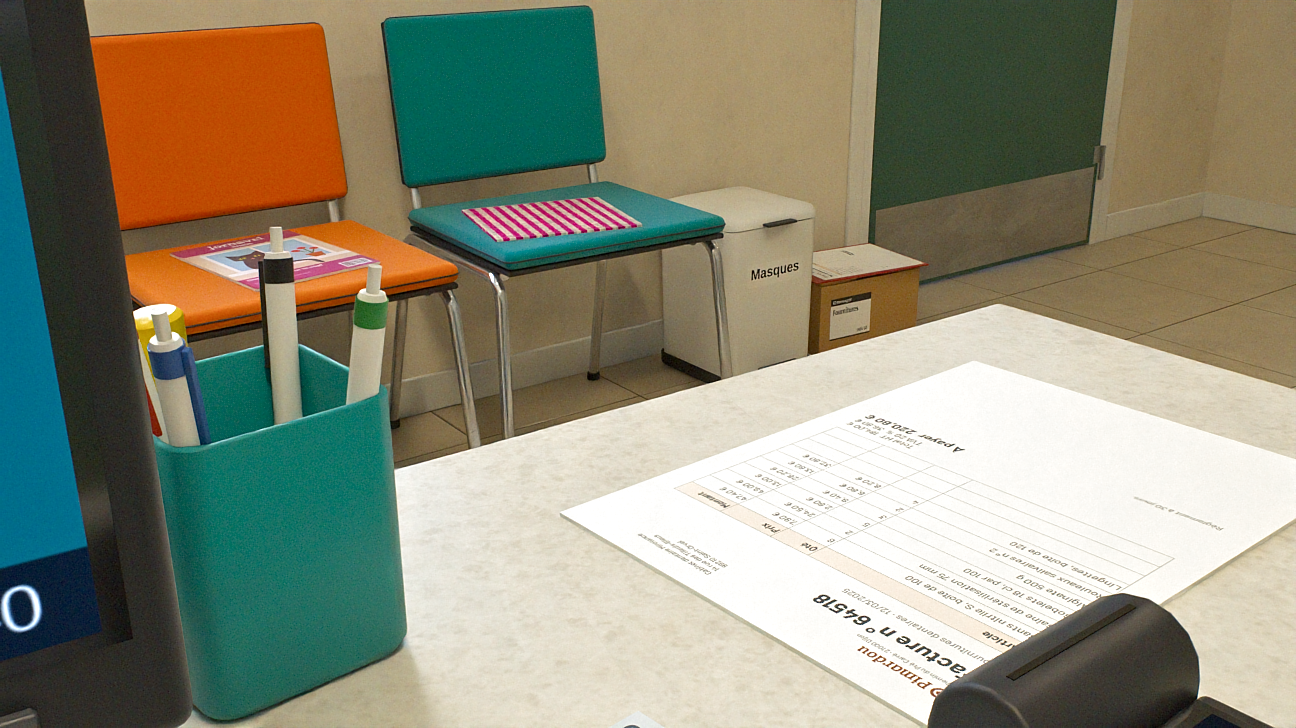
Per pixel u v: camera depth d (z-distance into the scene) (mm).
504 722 420
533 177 2648
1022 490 574
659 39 2737
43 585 227
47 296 214
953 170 3388
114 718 243
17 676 230
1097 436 631
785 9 2917
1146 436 630
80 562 230
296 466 408
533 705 429
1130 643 369
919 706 422
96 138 213
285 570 415
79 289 217
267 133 2150
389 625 450
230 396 469
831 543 529
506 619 480
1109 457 607
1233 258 3676
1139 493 570
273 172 2165
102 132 214
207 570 399
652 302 2927
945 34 3227
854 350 760
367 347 417
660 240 2188
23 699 232
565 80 2459
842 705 427
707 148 2896
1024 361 739
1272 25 3856
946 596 488
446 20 2310
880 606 482
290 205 2204
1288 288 3393
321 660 434
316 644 431
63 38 205
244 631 411
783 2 2908
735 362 2713
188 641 412
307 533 417
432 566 519
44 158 208
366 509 431
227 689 414
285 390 469
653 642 464
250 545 404
